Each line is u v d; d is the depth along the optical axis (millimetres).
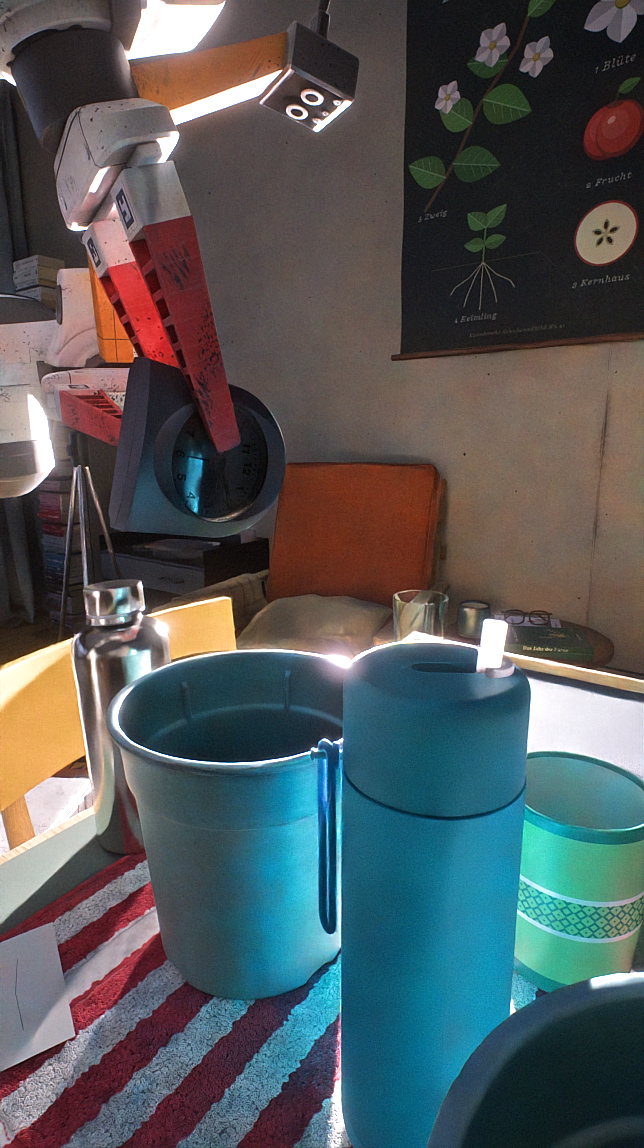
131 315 342
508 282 1895
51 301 2772
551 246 1801
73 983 354
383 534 1967
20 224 3311
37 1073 304
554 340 1830
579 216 1740
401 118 2015
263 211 2410
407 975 228
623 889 320
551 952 336
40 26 255
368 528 1990
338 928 363
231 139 2442
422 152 1977
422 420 2158
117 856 467
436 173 1966
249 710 441
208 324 298
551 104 1736
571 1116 168
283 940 332
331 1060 309
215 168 2516
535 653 1438
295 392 2470
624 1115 173
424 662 244
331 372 2350
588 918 323
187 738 421
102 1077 302
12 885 437
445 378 2080
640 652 1860
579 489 1884
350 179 2163
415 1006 230
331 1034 323
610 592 1881
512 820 223
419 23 1913
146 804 319
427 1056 233
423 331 2088
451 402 2082
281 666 439
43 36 261
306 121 361
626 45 1607
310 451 2476
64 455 2921
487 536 2088
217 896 320
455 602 2204
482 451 2047
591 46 1654
